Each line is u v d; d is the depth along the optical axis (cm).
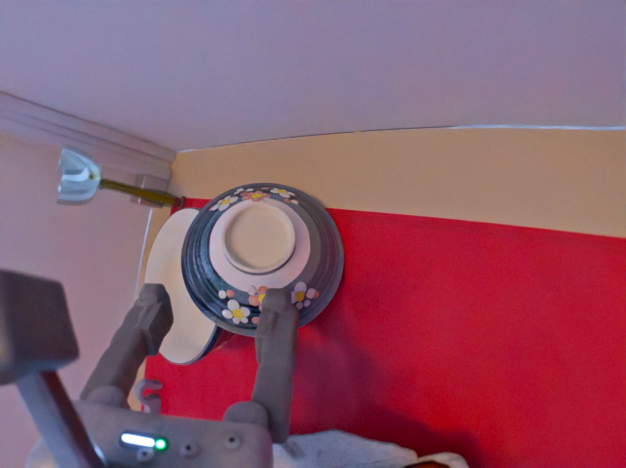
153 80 22.5
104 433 10.0
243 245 22.1
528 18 10.0
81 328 40.3
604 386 13.2
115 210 42.9
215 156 38.3
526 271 17.1
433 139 22.1
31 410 7.0
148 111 29.6
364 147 25.6
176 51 18.1
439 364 19.3
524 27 10.5
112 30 15.9
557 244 16.1
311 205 25.7
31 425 34.7
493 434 16.2
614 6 8.5
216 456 9.9
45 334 6.8
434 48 13.8
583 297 14.7
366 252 23.9
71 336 7.6
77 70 21.4
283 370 15.7
